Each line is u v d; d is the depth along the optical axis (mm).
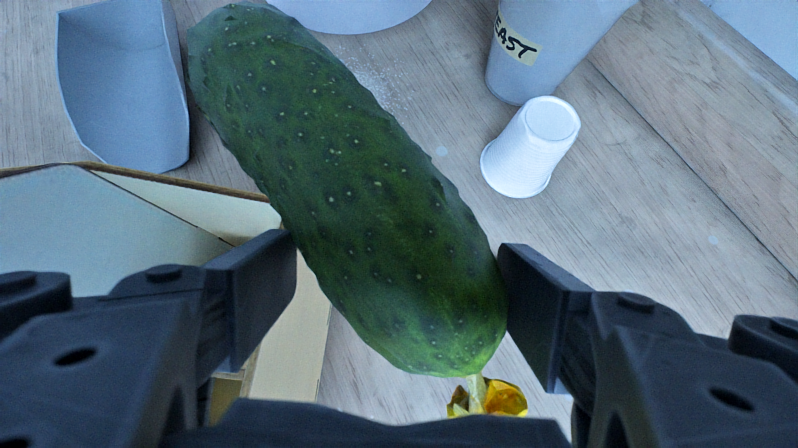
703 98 276
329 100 81
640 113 332
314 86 82
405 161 77
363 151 75
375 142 77
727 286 272
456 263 69
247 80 86
